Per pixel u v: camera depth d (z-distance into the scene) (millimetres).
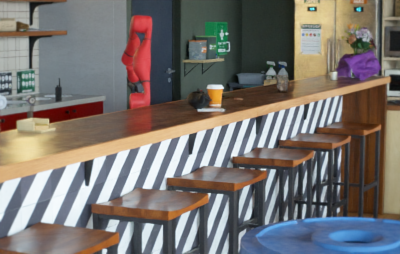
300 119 6218
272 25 9804
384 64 8788
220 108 4406
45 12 7973
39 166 2807
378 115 7018
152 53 8267
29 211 3396
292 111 6058
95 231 3273
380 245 2596
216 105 4487
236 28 9811
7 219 3271
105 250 3923
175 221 4440
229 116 4151
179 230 4583
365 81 6420
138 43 4942
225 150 5064
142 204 3822
